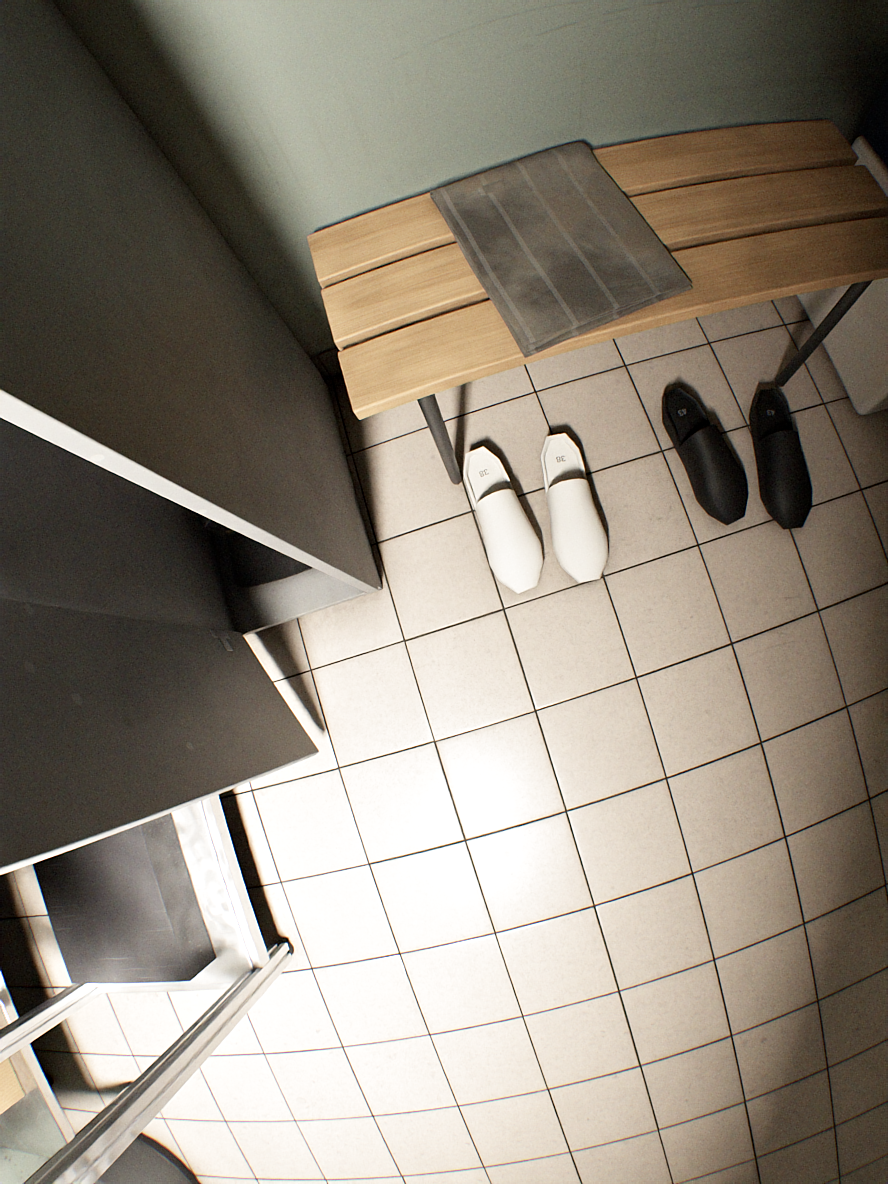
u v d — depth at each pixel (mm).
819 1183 838
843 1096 874
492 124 671
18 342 266
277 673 1138
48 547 626
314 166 664
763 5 498
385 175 718
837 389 1071
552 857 1033
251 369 698
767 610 1040
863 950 924
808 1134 869
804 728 1004
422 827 1068
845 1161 840
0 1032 702
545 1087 968
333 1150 991
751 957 957
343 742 1106
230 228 721
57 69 321
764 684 1025
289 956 1034
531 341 677
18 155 272
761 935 961
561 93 635
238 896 955
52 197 312
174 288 509
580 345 696
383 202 770
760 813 995
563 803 1046
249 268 814
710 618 1052
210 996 1070
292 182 679
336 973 1049
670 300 672
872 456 1046
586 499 1029
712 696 1035
